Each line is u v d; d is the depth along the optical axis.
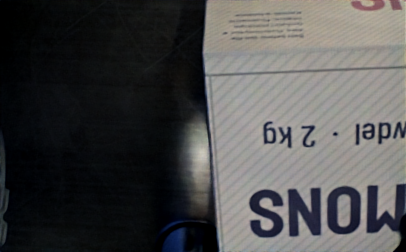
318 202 0.492
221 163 0.482
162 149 0.611
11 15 0.566
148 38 0.572
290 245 0.507
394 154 0.477
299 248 0.508
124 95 0.592
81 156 0.615
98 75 0.585
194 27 0.567
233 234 0.504
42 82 0.588
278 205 0.494
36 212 0.638
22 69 0.584
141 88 0.589
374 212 0.495
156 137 0.606
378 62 0.451
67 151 0.613
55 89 0.591
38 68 0.583
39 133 0.607
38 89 0.591
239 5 0.488
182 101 0.593
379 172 0.482
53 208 0.636
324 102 0.463
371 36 0.454
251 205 0.494
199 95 0.590
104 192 0.629
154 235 0.645
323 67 0.453
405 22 0.463
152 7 0.561
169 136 0.606
